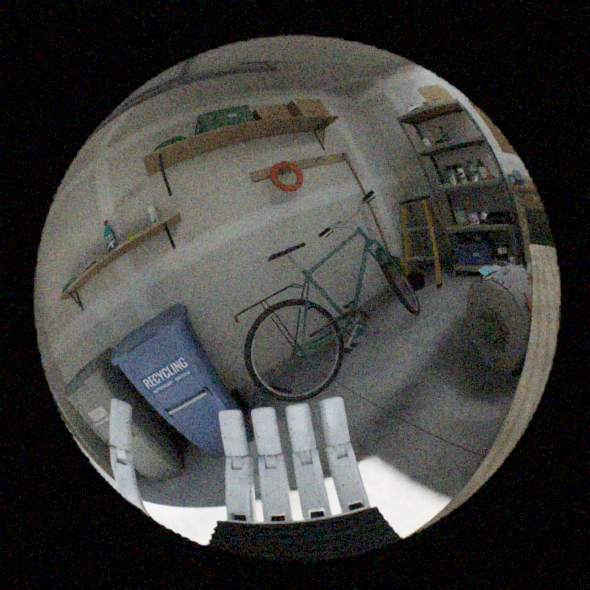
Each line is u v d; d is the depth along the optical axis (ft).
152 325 2.938
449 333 4.371
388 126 6.367
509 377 2.281
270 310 4.405
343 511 0.226
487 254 5.039
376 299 7.369
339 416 0.374
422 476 1.899
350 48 2.488
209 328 5.057
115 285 3.906
